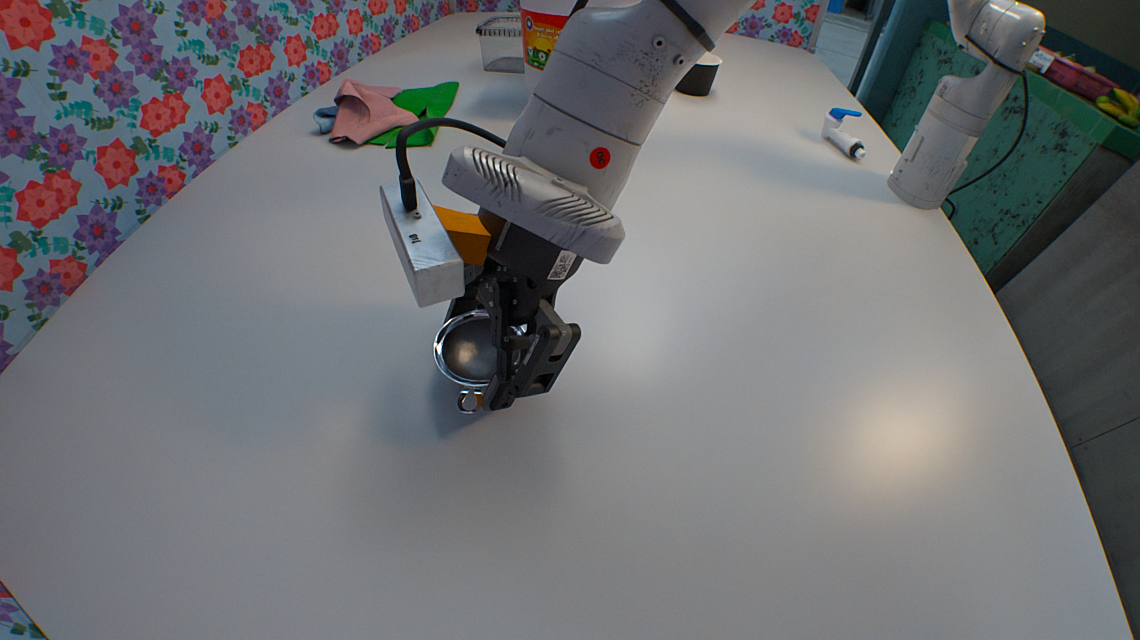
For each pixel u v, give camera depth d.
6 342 0.296
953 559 0.214
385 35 0.988
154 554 0.208
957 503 0.242
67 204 0.358
